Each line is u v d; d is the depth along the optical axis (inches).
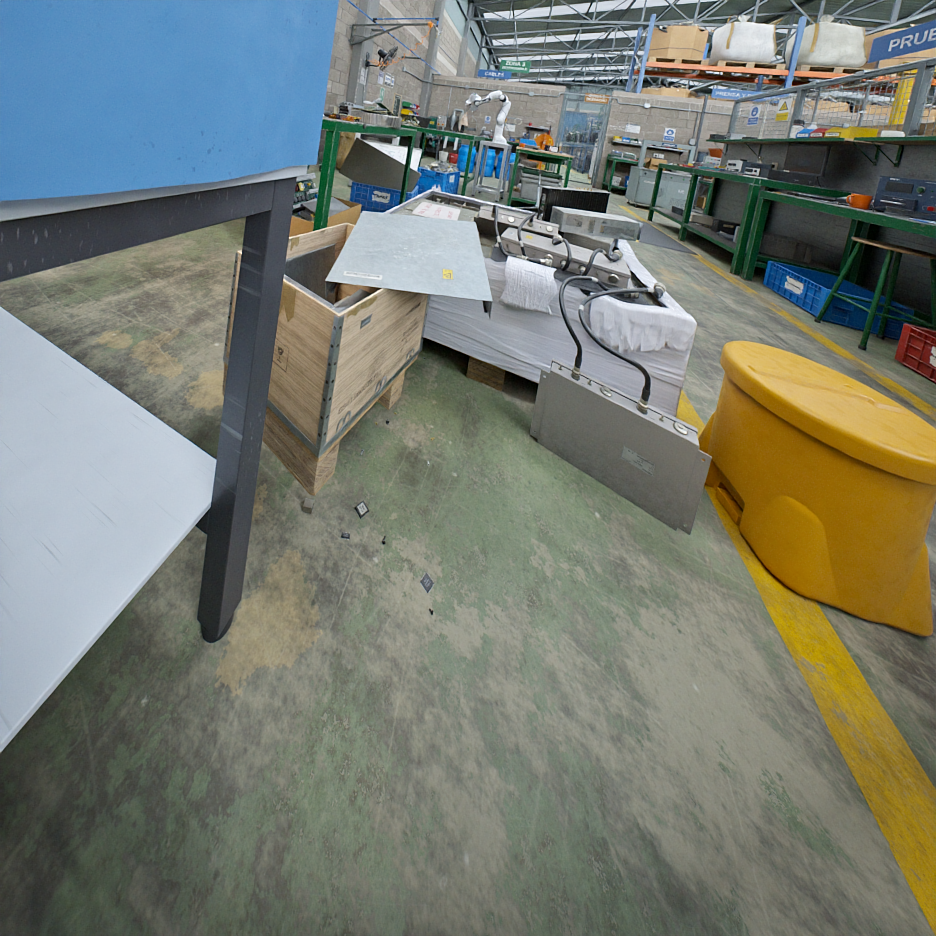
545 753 18.65
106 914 13.55
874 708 22.13
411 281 34.66
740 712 21.12
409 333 40.41
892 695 22.85
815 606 27.03
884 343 77.97
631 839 16.66
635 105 313.16
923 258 86.23
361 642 21.58
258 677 19.67
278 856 15.07
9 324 31.86
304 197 81.34
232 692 19.04
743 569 28.83
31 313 45.81
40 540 17.63
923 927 15.67
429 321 47.43
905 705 22.48
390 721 18.90
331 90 210.55
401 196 107.72
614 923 14.78
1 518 18.25
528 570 26.52
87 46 8.64
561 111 337.78
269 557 24.94
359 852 15.41
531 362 42.29
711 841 16.91
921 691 23.24
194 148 11.67
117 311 48.84
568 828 16.69
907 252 70.92
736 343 37.32
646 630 24.16
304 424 29.83
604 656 22.59
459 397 42.75
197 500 20.41
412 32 322.10
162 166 10.85
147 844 14.91
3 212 8.46
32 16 7.76
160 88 10.41
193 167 11.76
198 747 17.29
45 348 29.76
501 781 17.64
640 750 19.21
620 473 33.34
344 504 29.07
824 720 21.32
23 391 25.53
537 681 21.10
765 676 22.82
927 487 25.44
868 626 26.31
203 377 39.80
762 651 24.00
